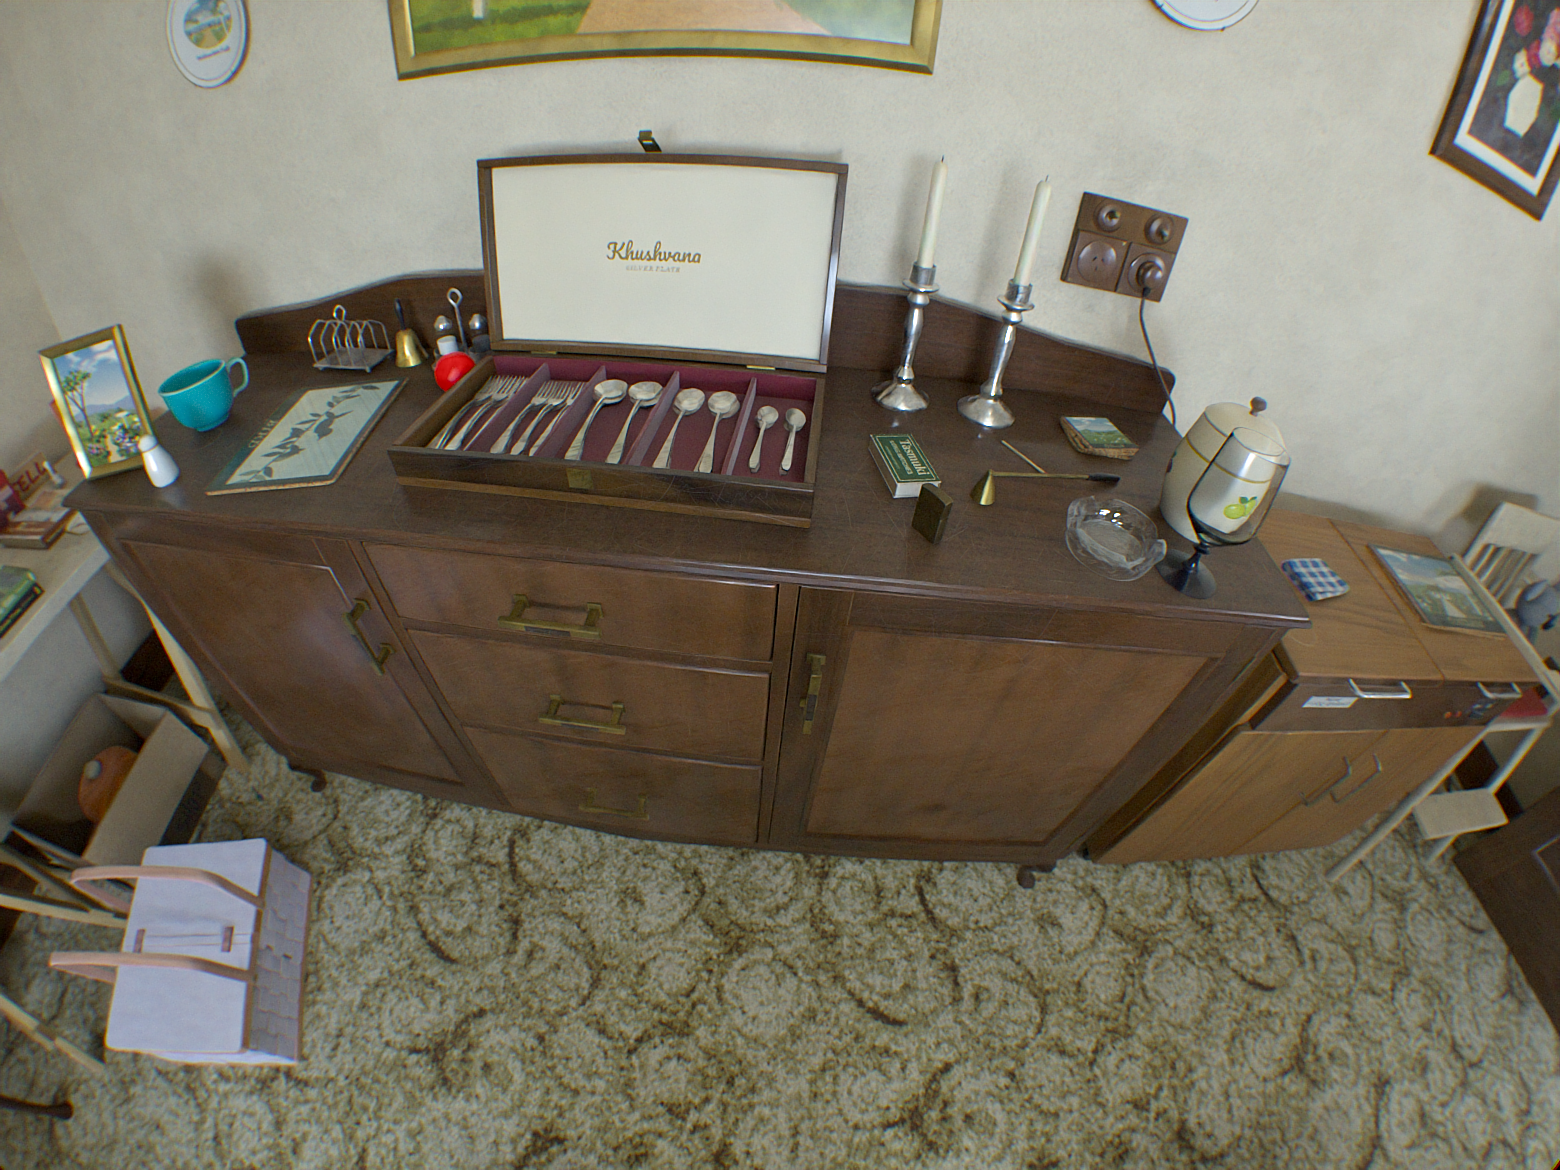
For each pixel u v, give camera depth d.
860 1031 0.992
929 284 0.738
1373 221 0.669
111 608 1.192
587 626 0.633
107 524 0.645
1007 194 0.763
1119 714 0.745
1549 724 0.838
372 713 0.915
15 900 0.568
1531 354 0.723
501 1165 0.755
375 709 0.903
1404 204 0.636
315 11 0.588
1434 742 0.797
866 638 0.670
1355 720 0.746
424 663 0.780
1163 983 1.033
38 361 0.889
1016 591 0.586
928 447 0.773
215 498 0.621
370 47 0.637
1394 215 0.652
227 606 0.754
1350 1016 0.908
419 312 0.897
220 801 1.164
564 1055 0.919
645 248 0.747
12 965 0.711
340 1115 0.754
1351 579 0.828
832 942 1.122
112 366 0.588
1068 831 0.998
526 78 0.688
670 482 0.614
